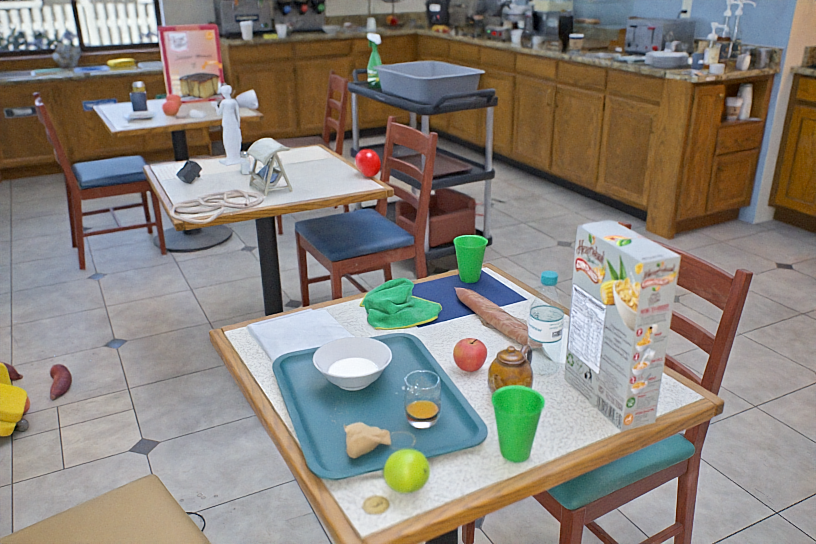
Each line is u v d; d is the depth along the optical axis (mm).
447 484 1120
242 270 3776
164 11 5880
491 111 3413
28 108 5206
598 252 1215
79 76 5264
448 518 1057
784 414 2543
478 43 5418
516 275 3672
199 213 2325
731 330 1577
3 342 3097
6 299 3490
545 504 1589
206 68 4053
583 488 1507
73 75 5246
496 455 1184
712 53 3869
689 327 1688
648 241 1186
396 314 1599
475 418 1244
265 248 2786
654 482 1639
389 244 2827
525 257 3888
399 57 6287
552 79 4787
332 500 1090
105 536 1386
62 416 2589
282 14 6053
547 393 1348
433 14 6243
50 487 2241
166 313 3330
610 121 4358
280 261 3881
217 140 6438
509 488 1109
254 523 2087
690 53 4356
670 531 1765
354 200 2493
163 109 3734
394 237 2855
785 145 4132
